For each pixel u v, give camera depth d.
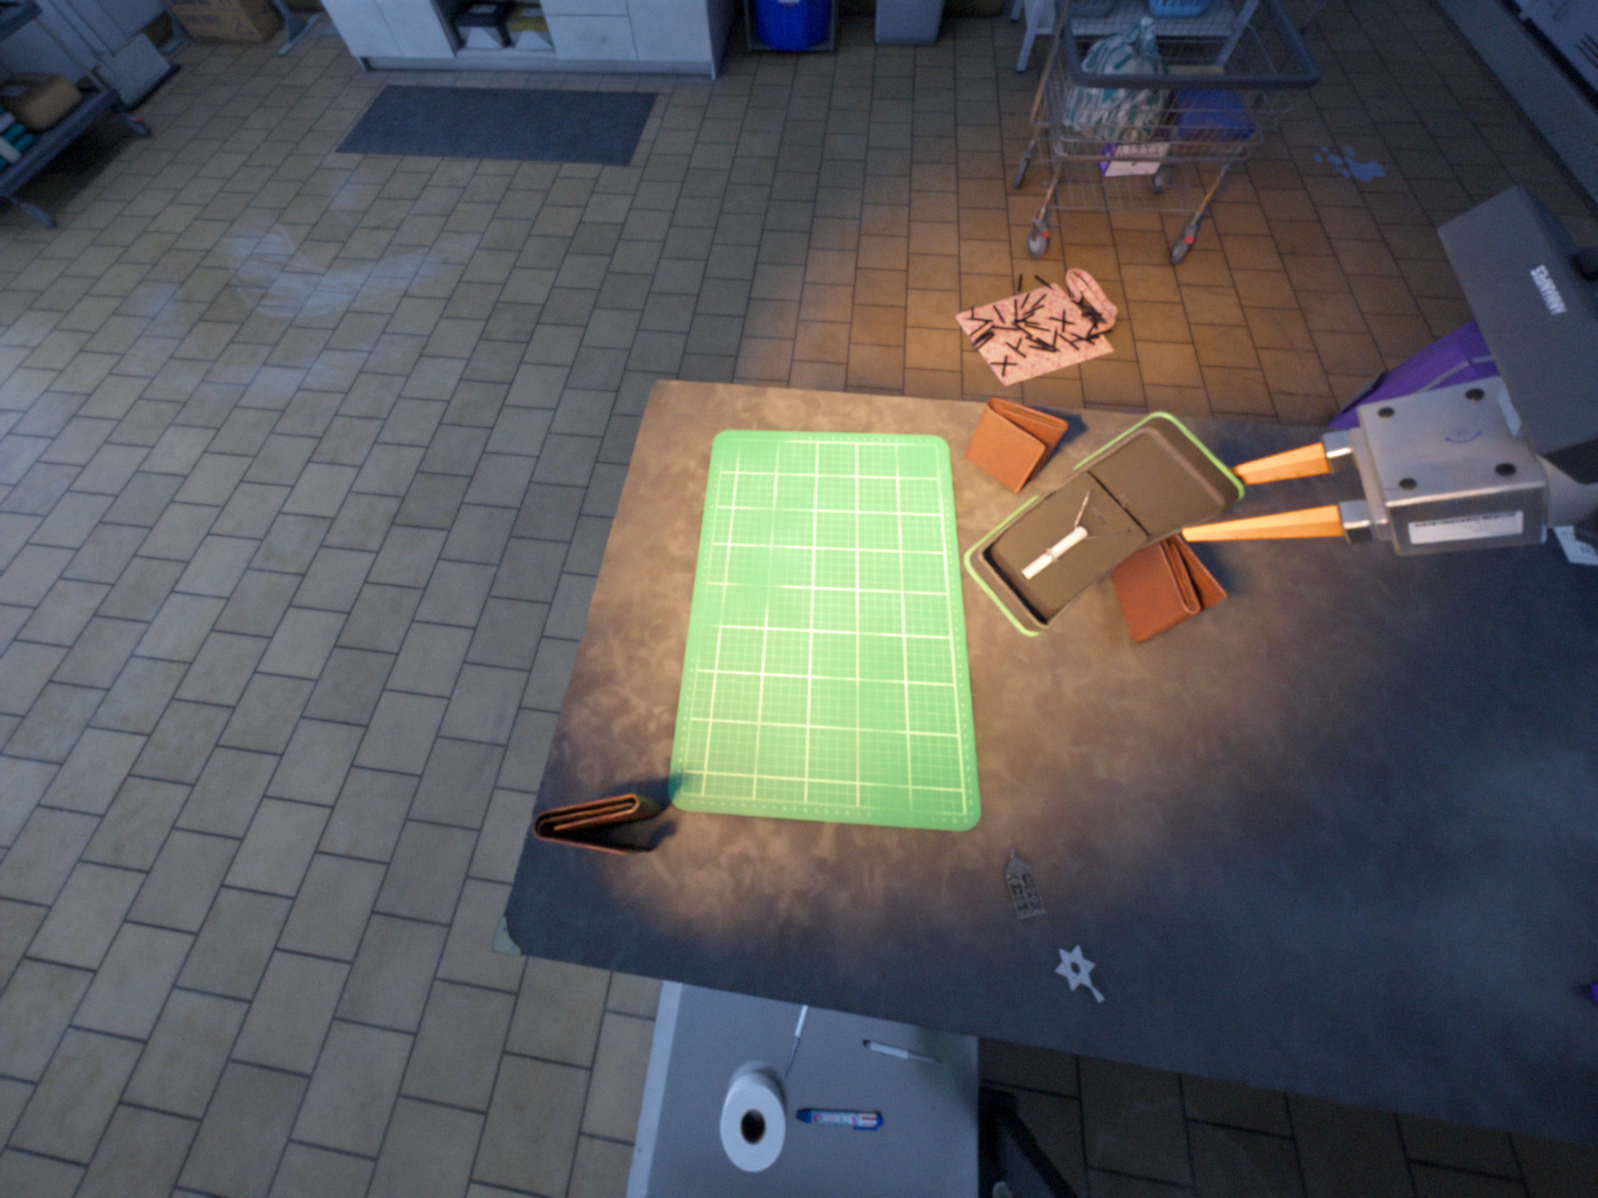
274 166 3.028
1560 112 2.602
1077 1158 1.226
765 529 0.737
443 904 1.489
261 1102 1.329
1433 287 2.279
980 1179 1.037
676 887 0.568
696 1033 1.100
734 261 2.534
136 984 1.442
